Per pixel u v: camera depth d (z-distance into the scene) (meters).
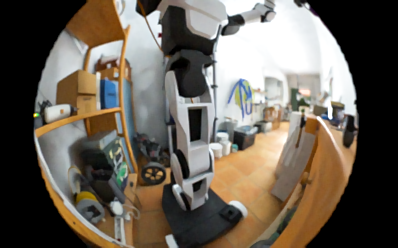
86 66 0.397
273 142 1.821
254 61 2.305
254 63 2.318
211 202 0.584
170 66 0.352
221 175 1.093
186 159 0.353
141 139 1.101
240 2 0.648
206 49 0.291
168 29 0.218
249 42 1.980
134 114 1.445
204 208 0.534
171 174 0.717
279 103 3.768
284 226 0.110
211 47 0.286
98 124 0.647
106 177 0.433
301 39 0.744
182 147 0.371
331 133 0.053
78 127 0.422
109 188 0.362
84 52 0.307
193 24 0.198
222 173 1.128
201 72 0.314
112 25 0.274
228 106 2.050
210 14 0.191
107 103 0.471
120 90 0.634
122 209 0.360
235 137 1.747
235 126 1.977
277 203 0.502
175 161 0.360
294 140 0.537
